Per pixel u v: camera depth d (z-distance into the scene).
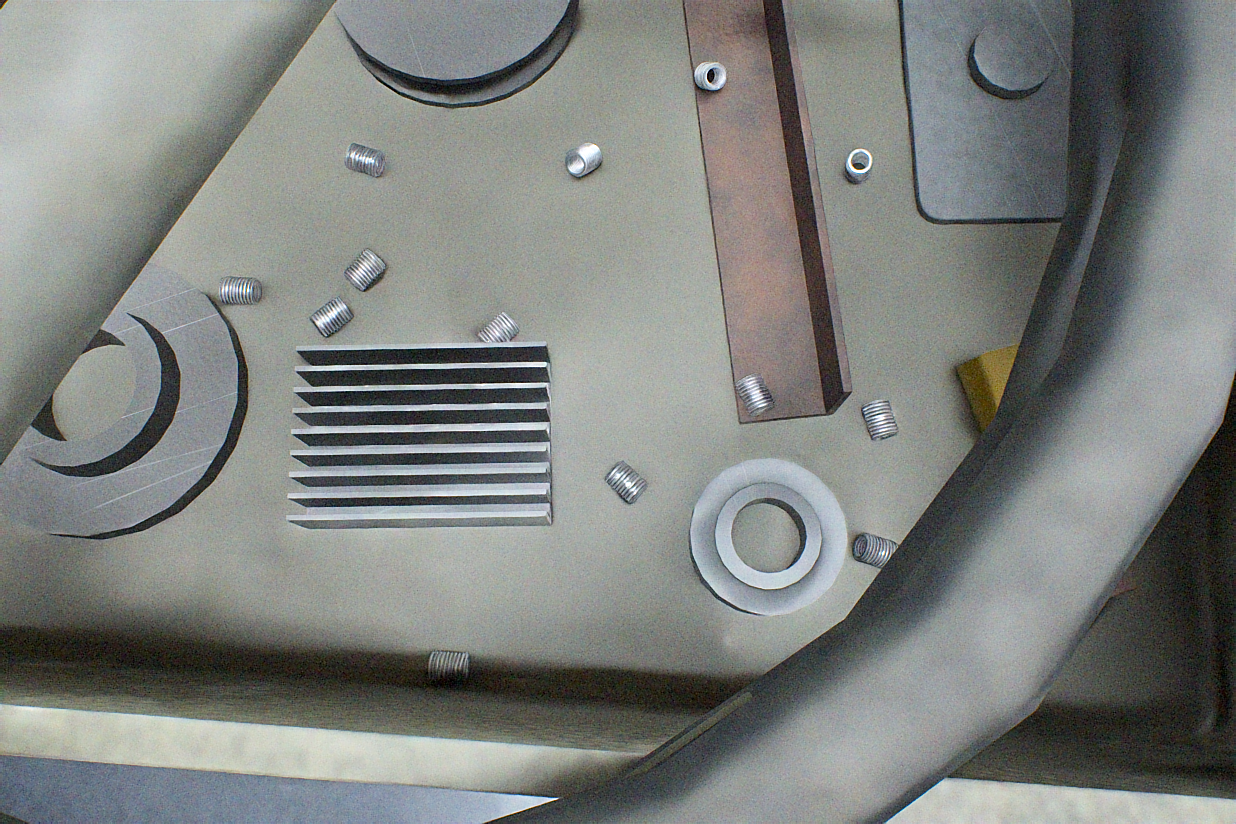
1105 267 0.208
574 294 0.455
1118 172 0.219
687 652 0.420
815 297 0.434
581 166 0.462
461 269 0.458
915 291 0.453
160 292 0.445
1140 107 0.221
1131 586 0.379
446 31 0.458
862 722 0.184
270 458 0.440
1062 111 0.465
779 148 0.465
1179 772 0.292
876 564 0.418
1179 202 0.202
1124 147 0.221
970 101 0.467
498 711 0.327
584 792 0.203
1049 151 0.461
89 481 0.426
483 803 0.526
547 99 0.476
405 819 0.524
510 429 0.411
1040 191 0.456
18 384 0.173
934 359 0.446
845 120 0.472
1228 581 0.409
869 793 0.184
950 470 0.435
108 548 0.432
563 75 0.479
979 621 0.185
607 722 0.316
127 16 0.170
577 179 0.467
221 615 0.425
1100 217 0.239
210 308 0.443
